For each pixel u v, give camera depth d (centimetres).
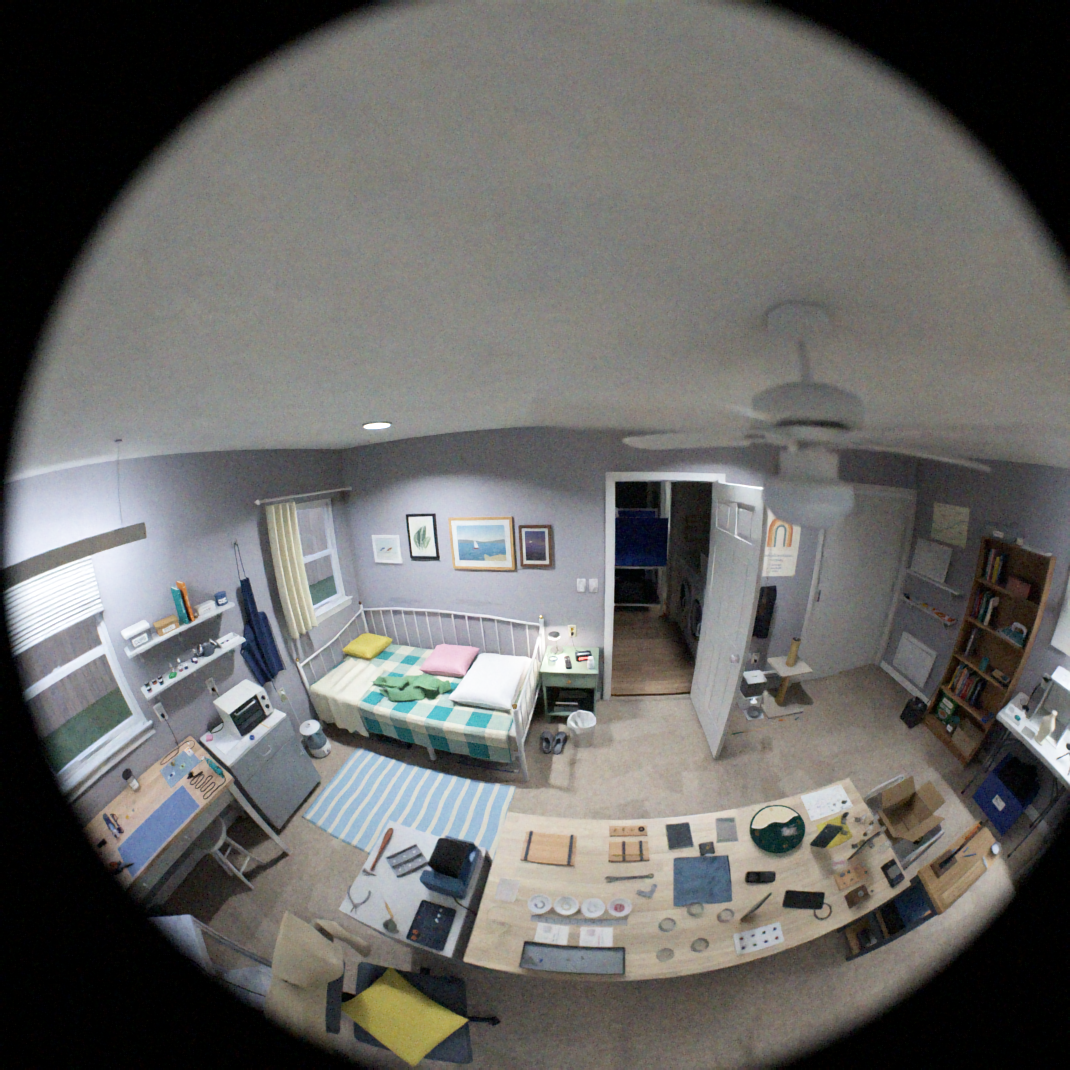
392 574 280.1
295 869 74.7
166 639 81.9
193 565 110.4
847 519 232.2
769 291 41.8
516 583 269.5
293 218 16.2
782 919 39.1
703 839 84.0
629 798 173.6
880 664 253.4
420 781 178.6
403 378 94.1
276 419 105.1
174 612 91.7
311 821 115.4
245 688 126.8
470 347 76.2
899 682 215.0
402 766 189.4
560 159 18.8
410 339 64.7
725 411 41.7
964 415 62.5
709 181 19.8
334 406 110.7
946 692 132.5
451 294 47.6
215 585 127.7
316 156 9.2
